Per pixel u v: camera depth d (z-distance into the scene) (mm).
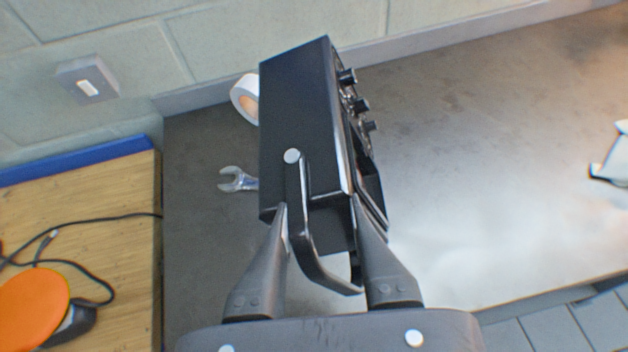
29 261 749
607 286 1153
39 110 762
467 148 695
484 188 646
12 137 803
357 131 258
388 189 667
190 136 796
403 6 758
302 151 227
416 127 737
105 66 703
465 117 736
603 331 1275
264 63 281
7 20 602
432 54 847
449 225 616
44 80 708
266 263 168
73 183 867
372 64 852
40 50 659
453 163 681
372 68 845
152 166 866
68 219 812
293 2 695
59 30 635
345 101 260
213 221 674
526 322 1320
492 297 546
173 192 720
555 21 860
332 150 218
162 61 735
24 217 829
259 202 225
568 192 623
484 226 608
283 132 241
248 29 720
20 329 543
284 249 191
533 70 784
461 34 837
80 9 615
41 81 708
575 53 796
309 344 125
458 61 825
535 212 610
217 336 133
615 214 592
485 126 718
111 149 863
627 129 667
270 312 148
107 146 852
